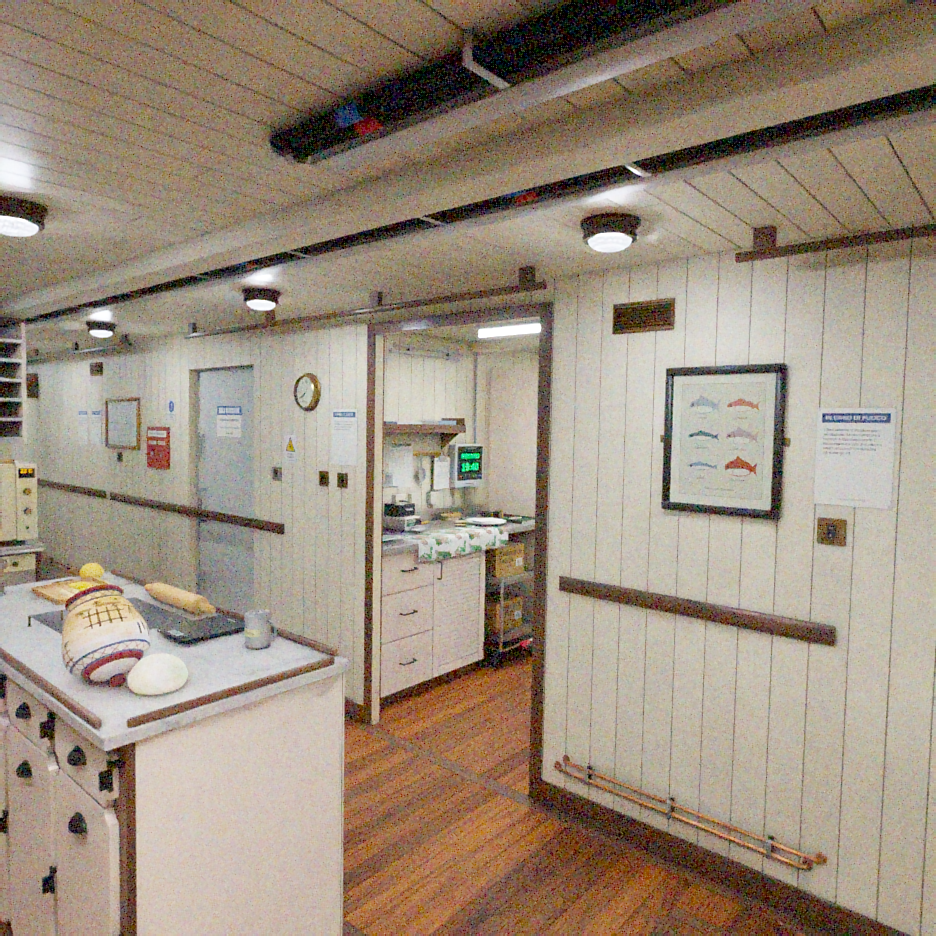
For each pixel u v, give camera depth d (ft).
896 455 6.519
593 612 8.726
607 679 8.622
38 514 21.919
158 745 4.827
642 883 7.694
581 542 8.812
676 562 7.983
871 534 6.673
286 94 4.086
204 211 6.409
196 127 4.570
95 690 5.259
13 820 6.083
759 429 7.313
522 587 15.856
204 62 3.737
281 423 13.063
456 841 8.413
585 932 6.932
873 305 6.607
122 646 5.262
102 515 18.645
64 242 7.640
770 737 7.348
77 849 5.101
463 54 3.400
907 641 6.503
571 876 7.791
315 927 5.972
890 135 4.498
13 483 11.053
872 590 6.682
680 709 8.002
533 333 14.459
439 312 10.315
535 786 9.351
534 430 15.829
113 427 17.974
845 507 6.815
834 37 3.314
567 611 8.981
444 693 13.018
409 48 3.560
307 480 12.579
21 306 10.985
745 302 7.389
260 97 4.130
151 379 16.525
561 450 8.970
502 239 7.187
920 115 3.895
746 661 7.491
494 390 16.563
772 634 7.305
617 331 8.350
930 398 6.330
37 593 8.003
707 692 7.786
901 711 6.551
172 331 15.216
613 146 4.194
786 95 3.516
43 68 3.835
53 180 5.644
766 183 5.415
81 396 19.360
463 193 5.097
